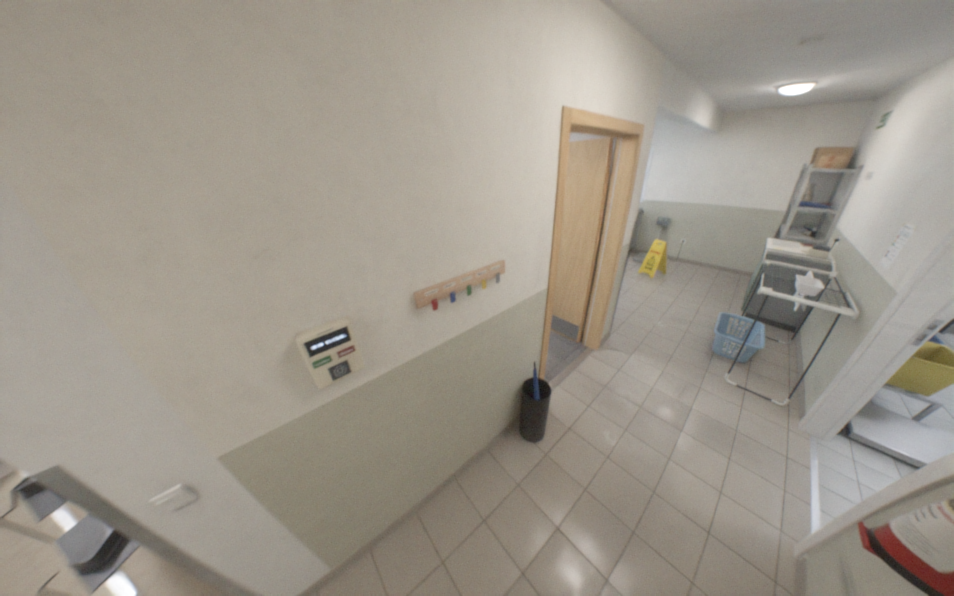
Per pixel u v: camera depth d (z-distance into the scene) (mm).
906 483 704
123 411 507
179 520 643
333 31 543
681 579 1023
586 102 1219
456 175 884
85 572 639
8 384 379
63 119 343
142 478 561
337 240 707
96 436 483
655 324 2904
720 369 2172
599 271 2287
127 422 516
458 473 1578
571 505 1384
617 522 1279
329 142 618
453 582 1125
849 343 1397
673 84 1876
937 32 1163
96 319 442
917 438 1287
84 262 410
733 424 1685
